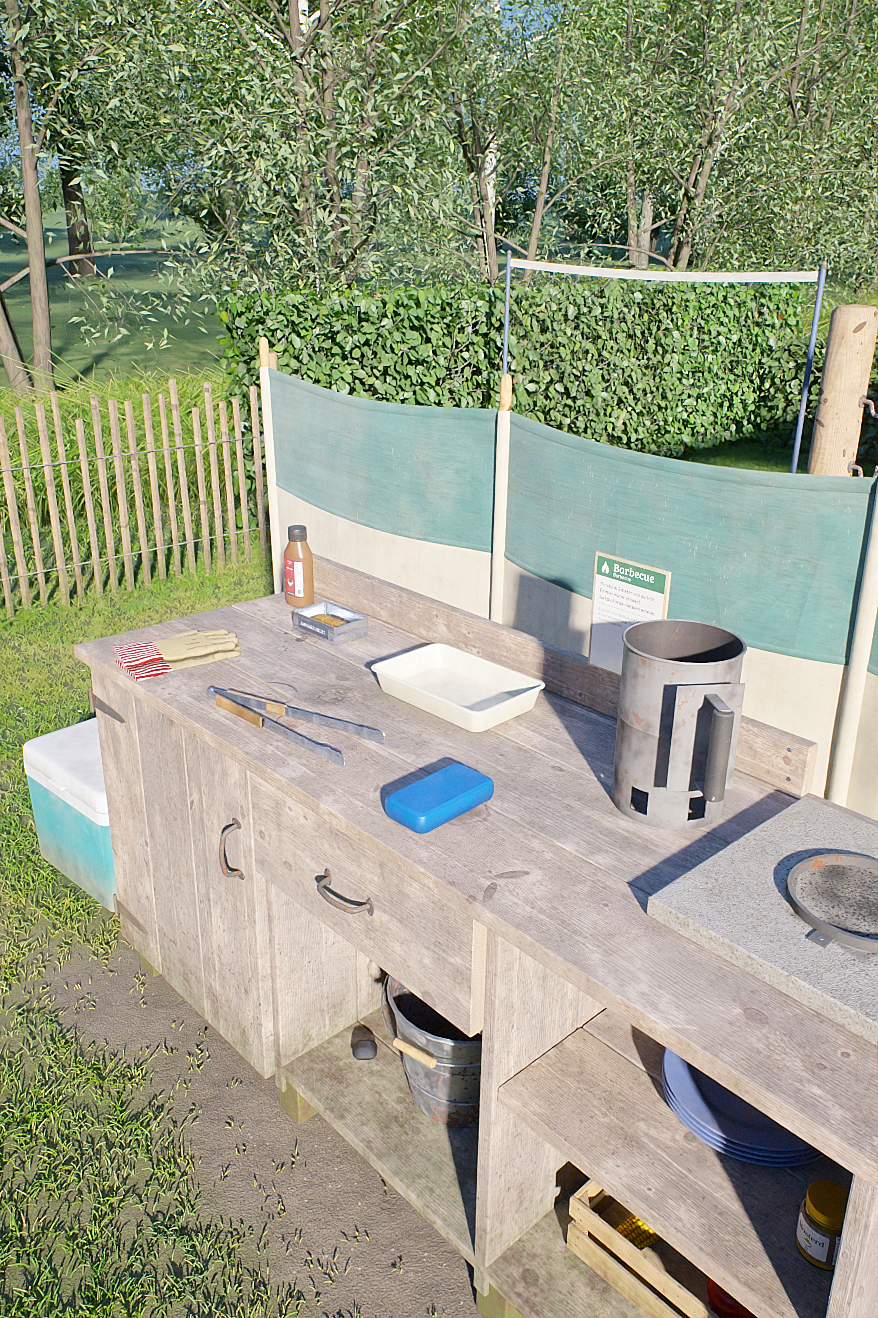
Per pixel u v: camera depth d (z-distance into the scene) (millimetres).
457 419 2483
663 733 1536
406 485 2638
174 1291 1806
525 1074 1609
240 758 1808
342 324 5822
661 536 2093
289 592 2476
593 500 2206
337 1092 2051
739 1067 1146
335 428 2798
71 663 4306
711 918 1339
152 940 2381
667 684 1507
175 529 5201
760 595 1966
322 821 1696
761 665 2002
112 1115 2147
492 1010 1531
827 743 1971
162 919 2305
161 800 2152
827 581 1881
